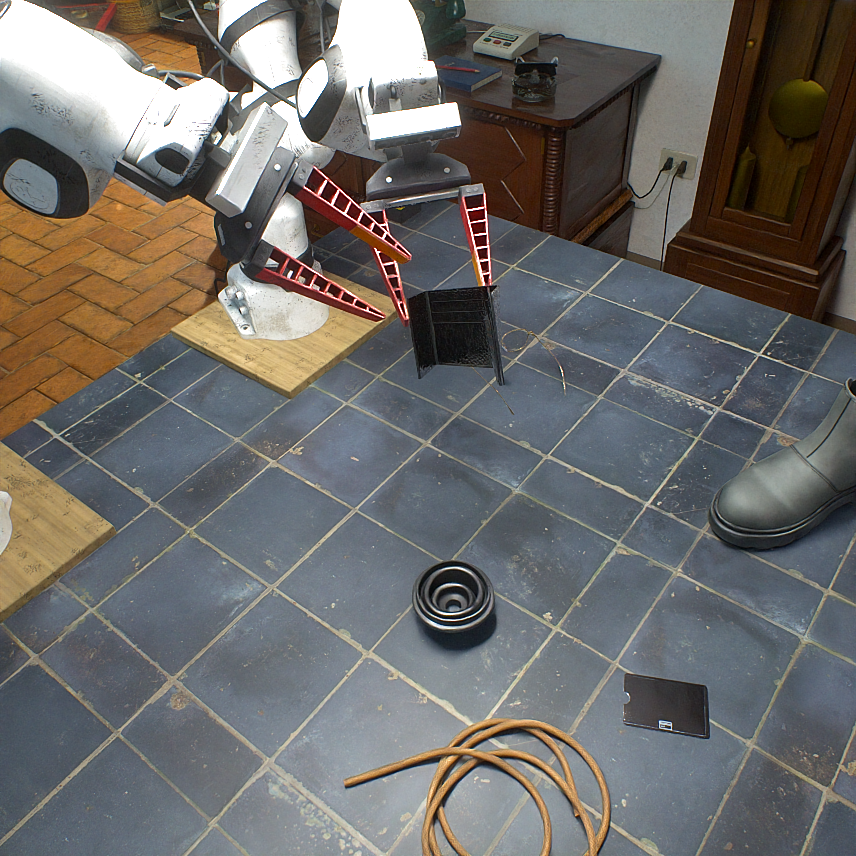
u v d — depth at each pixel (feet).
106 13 13.967
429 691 3.006
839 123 6.535
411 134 2.564
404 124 2.561
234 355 4.454
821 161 6.785
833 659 3.028
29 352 8.955
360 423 4.092
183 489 3.813
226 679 3.080
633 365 4.329
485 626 3.198
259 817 2.702
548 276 4.989
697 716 2.886
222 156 2.078
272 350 4.471
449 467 3.840
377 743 2.870
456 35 8.143
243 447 4.003
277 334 4.516
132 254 10.392
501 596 3.297
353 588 3.359
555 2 8.093
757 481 3.406
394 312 4.692
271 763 2.834
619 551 3.436
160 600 3.358
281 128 2.147
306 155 3.813
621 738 2.843
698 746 2.811
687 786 2.713
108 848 2.651
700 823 2.626
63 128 2.060
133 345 8.963
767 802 2.664
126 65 2.117
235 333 4.603
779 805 2.656
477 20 8.728
